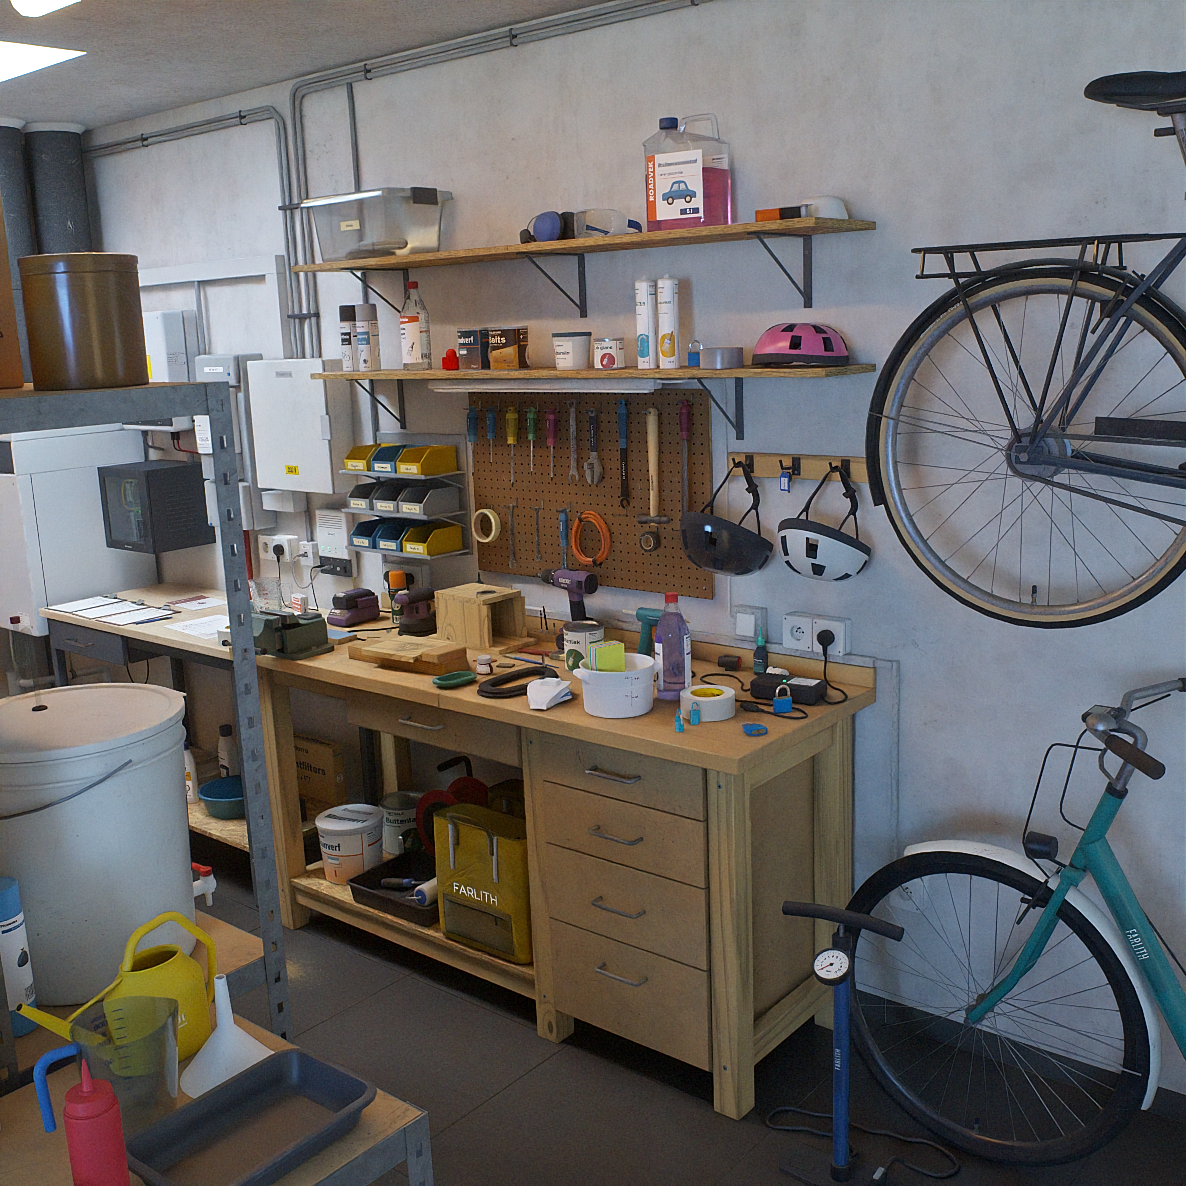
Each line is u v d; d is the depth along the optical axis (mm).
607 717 2950
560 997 3192
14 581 4740
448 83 3644
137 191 4719
